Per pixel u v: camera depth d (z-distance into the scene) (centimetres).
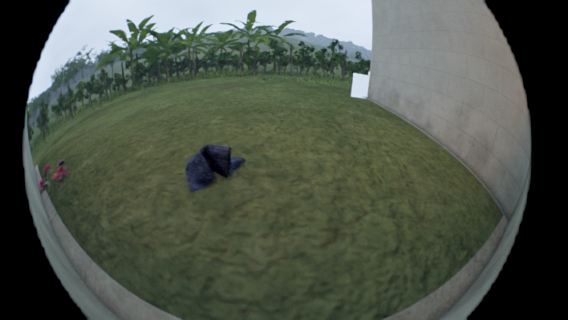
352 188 54.2
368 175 60.6
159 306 16.4
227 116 121.7
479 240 18.0
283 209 46.5
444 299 10.7
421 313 11.6
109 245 24.0
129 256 24.4
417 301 15.4
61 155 55.9
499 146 29.3
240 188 53.8
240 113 128.4
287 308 21.8
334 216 43.7
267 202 48.8
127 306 11.8
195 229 37.7
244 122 109.8
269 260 32.1
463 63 52.9
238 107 145.1
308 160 70.2
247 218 43.0
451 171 58.9
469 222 27.7
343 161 69.8
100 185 43.7
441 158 72.1
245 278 27.7
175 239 33.7
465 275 11.8
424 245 28.9
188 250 31.7
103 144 78.5
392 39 143.0
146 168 59.4
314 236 38.1
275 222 42.2
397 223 38.4
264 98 180.3
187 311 17.9
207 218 41.6
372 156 73.9
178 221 39.0
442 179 54.0
